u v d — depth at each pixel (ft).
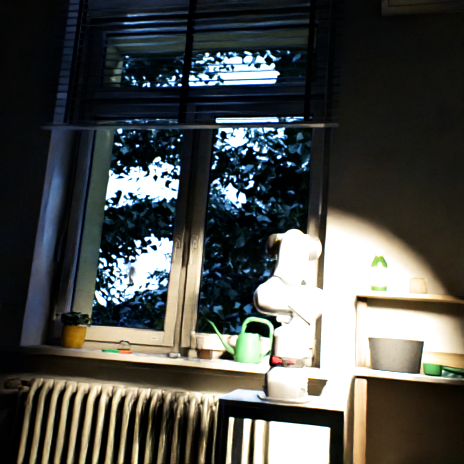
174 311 9.506
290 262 6.629
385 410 7.825
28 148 9.968
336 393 8.005
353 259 8.354
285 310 6.335
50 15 10.479
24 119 10.115
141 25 10.867
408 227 8.287
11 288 9.447
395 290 8.135
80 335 9.259
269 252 7.274
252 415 5.671
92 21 11.212
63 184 10.366
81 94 10.909
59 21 10.409
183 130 10.253
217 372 8.349
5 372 9.143
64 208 10.424
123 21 10.973
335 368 8.079
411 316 8.014
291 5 9.249
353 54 9.052
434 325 7.926
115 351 8.622
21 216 9.704
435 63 8.735
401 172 8.483
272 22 9.349
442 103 8.578
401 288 8.124
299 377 6.048
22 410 8.943
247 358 8.435
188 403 8.105
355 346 8.085
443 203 8.257
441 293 7.997
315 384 8.027
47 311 9.970
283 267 6.603
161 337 9.457
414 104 8.666
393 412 7.799
